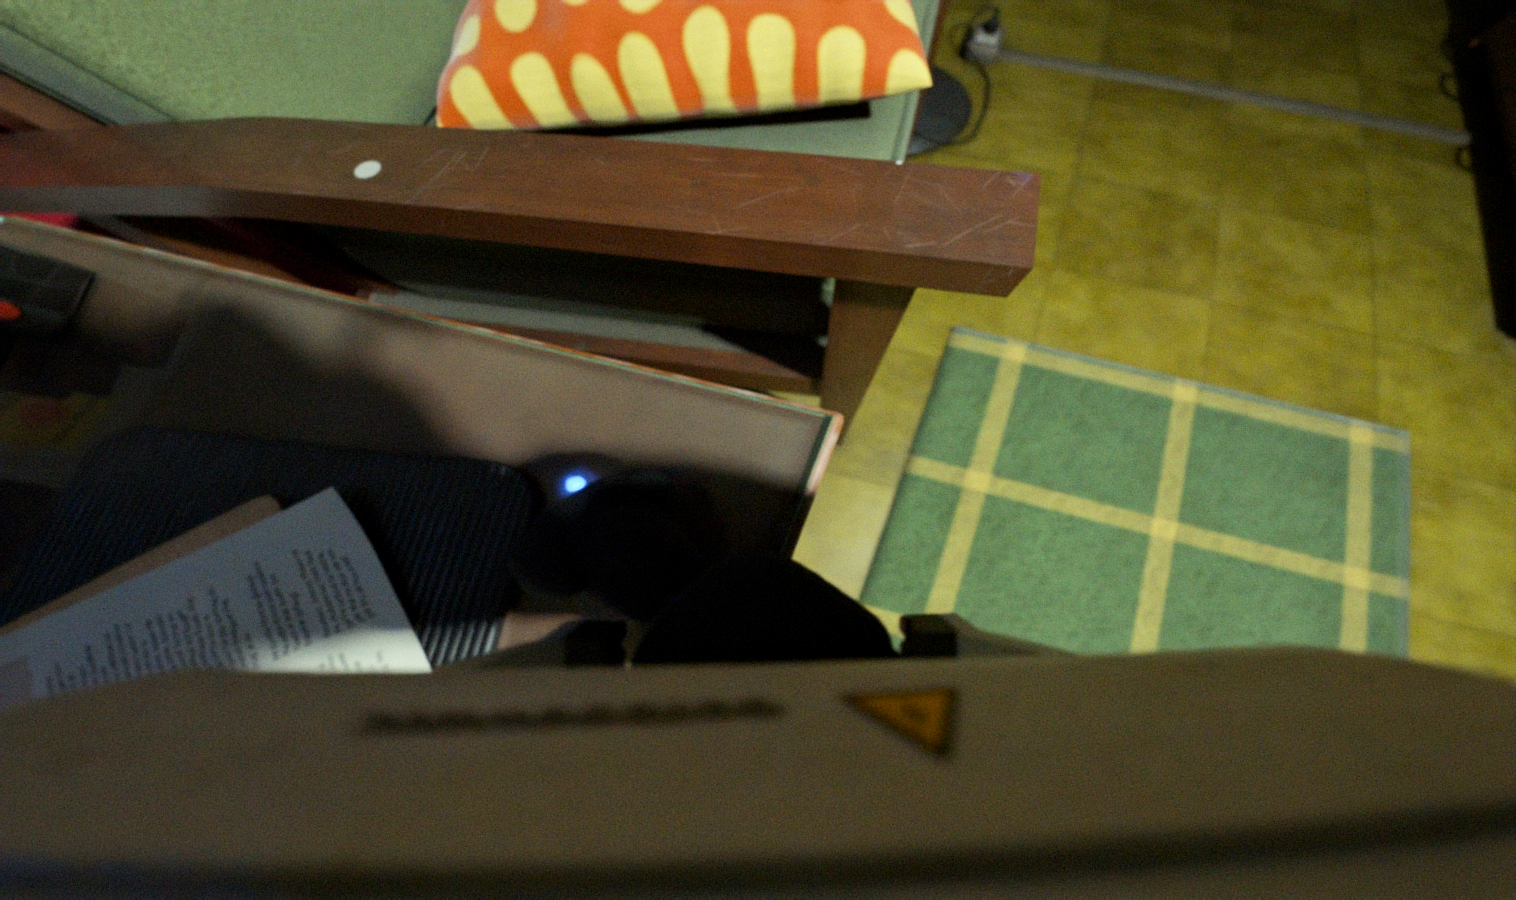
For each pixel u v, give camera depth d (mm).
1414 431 736
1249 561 672
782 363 440
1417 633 638
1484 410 745
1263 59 1025
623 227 203
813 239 193
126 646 129
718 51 318
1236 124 960
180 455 152
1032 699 56
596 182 211
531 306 479
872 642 101
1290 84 998
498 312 495
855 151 379
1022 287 835
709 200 203
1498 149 929
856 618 105
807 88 338
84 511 146
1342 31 1056
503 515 145
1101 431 741
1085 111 976
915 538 692
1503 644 630
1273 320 806
